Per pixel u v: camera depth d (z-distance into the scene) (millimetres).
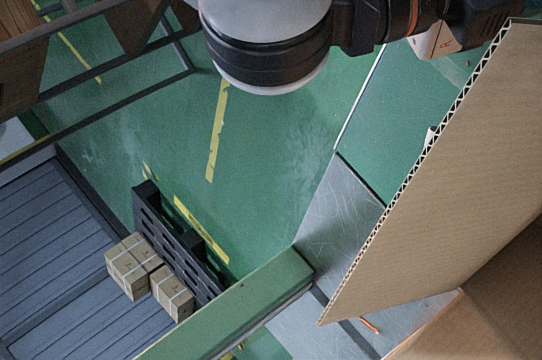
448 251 394
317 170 2129
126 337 4295
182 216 3312
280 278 906
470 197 318
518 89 226
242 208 2729
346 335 1004
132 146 3189
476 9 268
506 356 501
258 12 233
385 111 606
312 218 841
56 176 4419
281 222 2559
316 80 1812
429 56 330
